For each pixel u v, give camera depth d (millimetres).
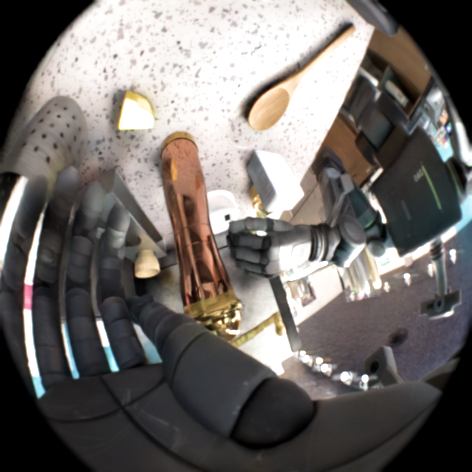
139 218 243
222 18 53
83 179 120
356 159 884
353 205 388
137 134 126
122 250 68
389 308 2223
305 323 5531
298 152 254
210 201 266
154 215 261
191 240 112
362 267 1295
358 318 3096
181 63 83
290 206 234
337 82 123
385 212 300
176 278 356
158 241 340
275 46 85
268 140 211
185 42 66
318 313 5779
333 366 2072
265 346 321
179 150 137
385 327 1821
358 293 1342
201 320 89
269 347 320
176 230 119
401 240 249
